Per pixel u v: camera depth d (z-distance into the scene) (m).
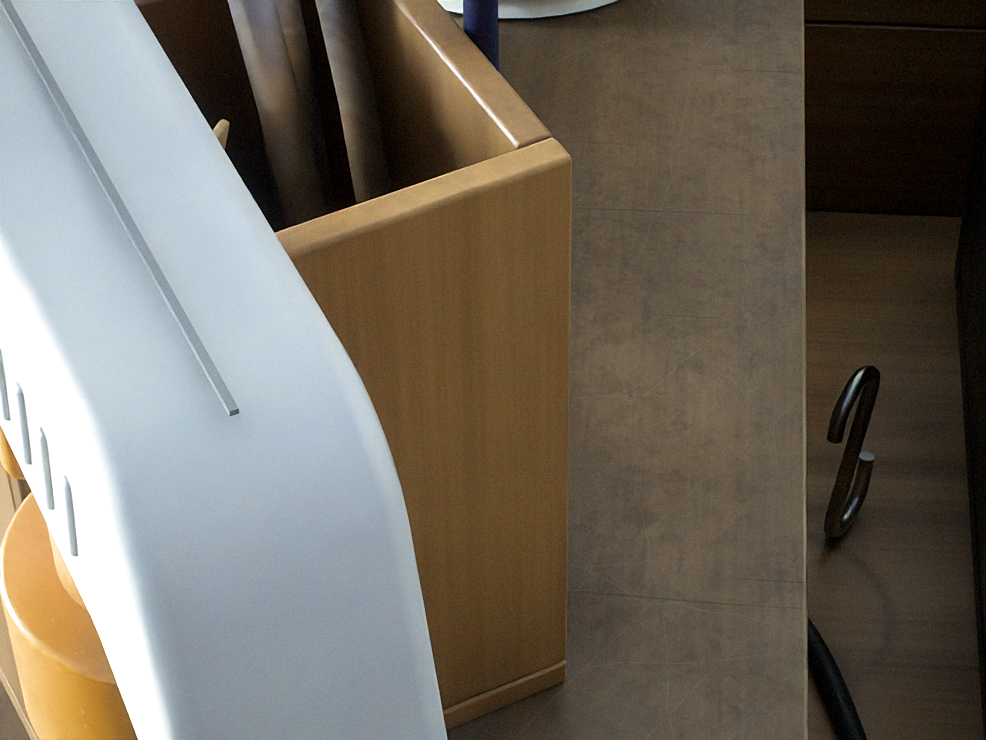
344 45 0.422
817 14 0.785
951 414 0.774
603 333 0.534
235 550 0.210
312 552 0.212
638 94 0.587
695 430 0.514
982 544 0.710
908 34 0.788
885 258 0.821
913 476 0.757
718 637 0.478
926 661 0.709
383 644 0.219
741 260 0.549
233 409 0.208
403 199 0.379
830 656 0.703
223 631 0.212
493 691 0.463
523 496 0.431
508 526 0.434
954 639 0.714
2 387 0.233
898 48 0.792
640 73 0.592
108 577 0.214
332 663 0.217
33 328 0.217
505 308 0.399
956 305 0.806
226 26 0.423
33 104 0.234
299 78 0.421
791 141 0.575
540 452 0.425
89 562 0.221
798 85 0.589
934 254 0.822
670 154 0.573
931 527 0.743
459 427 0.412
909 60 0.794
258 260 0.222
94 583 0.223
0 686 0.472
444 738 0.227
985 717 0.686
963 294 0.784
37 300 0.219
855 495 0.741
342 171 0.456
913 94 0.804
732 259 0.549
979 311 0.742
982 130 0.755
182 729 0.215
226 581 0.210
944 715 0.696
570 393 0.522
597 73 0.593
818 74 0.801
